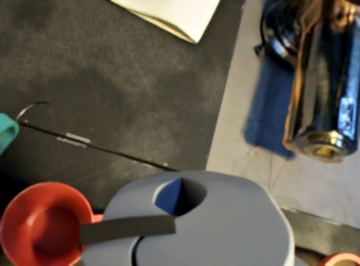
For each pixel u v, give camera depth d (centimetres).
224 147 135.3
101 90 40.8
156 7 43.3
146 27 44.2
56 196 33.6
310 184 138.1
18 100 38.6
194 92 43.1
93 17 43.1
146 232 11.4
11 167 36.6
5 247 29.0
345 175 142.2
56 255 34.5
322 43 113.6
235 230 11.5
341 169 142.6
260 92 144.9
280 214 12.4
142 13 43.8
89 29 42.6
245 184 15.3
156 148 40.2
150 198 14.2
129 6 43.8
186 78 43.4
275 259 9.8
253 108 142.3
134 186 15.9
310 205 135.7
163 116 41.4
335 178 141.0
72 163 38.0
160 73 42.9
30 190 30.8
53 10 42.3
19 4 41.7
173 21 43.0
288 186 136.1
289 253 10.1
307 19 130.0
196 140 41.4
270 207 12.9
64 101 39.6
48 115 38.8
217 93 43.6
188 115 42.1
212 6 45.4
